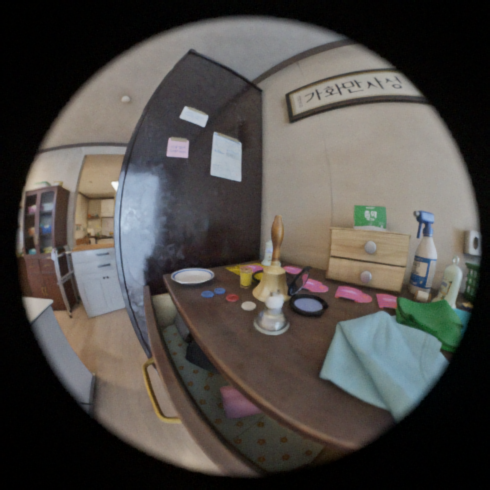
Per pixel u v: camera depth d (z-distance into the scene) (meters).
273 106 0.518
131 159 0.245
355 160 0.315
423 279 0.129
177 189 0.372
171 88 0.225
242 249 0.594
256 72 0.454
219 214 0.495
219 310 0.196
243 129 0.508
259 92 0.531
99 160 1.068
